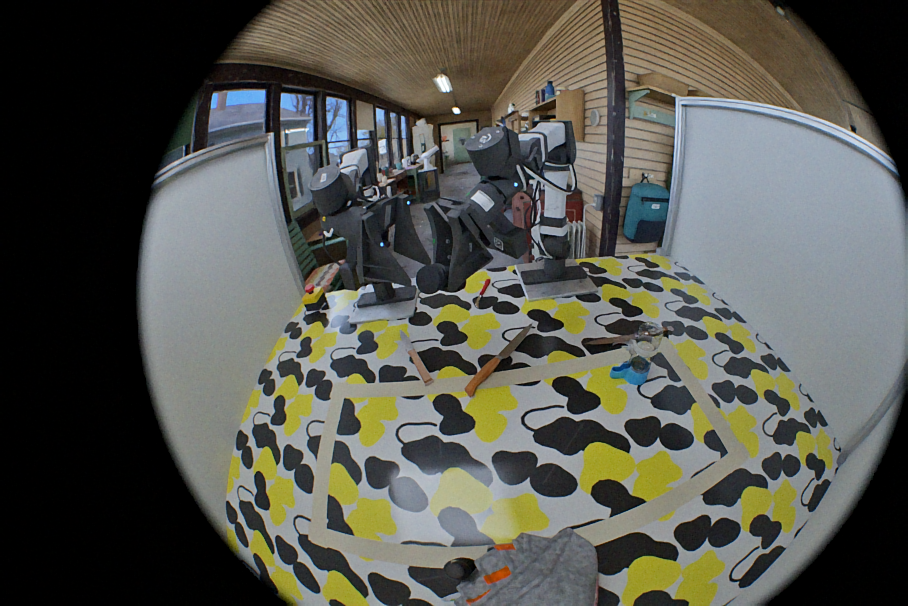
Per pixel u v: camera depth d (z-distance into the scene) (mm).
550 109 2287
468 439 399
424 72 2809
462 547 232
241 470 181
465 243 367
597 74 1308
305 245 1707
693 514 238
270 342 521
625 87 1195
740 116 441
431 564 198
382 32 1137
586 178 1924
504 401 469
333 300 754
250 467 205
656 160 1508
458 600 131
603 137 1512
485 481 334
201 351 200
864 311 169
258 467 219
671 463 331
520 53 2488
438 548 225
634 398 459
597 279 832
